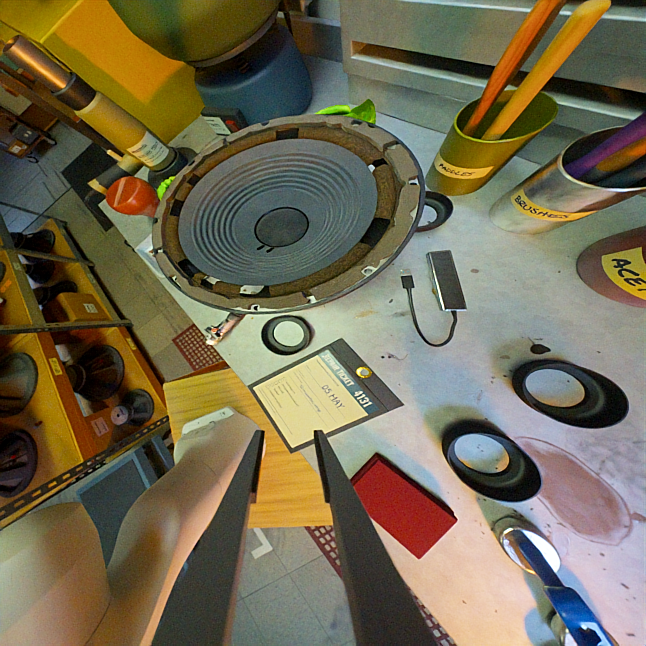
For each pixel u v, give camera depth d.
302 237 0.272
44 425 0.924
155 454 1.088
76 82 0.303
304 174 0.258
